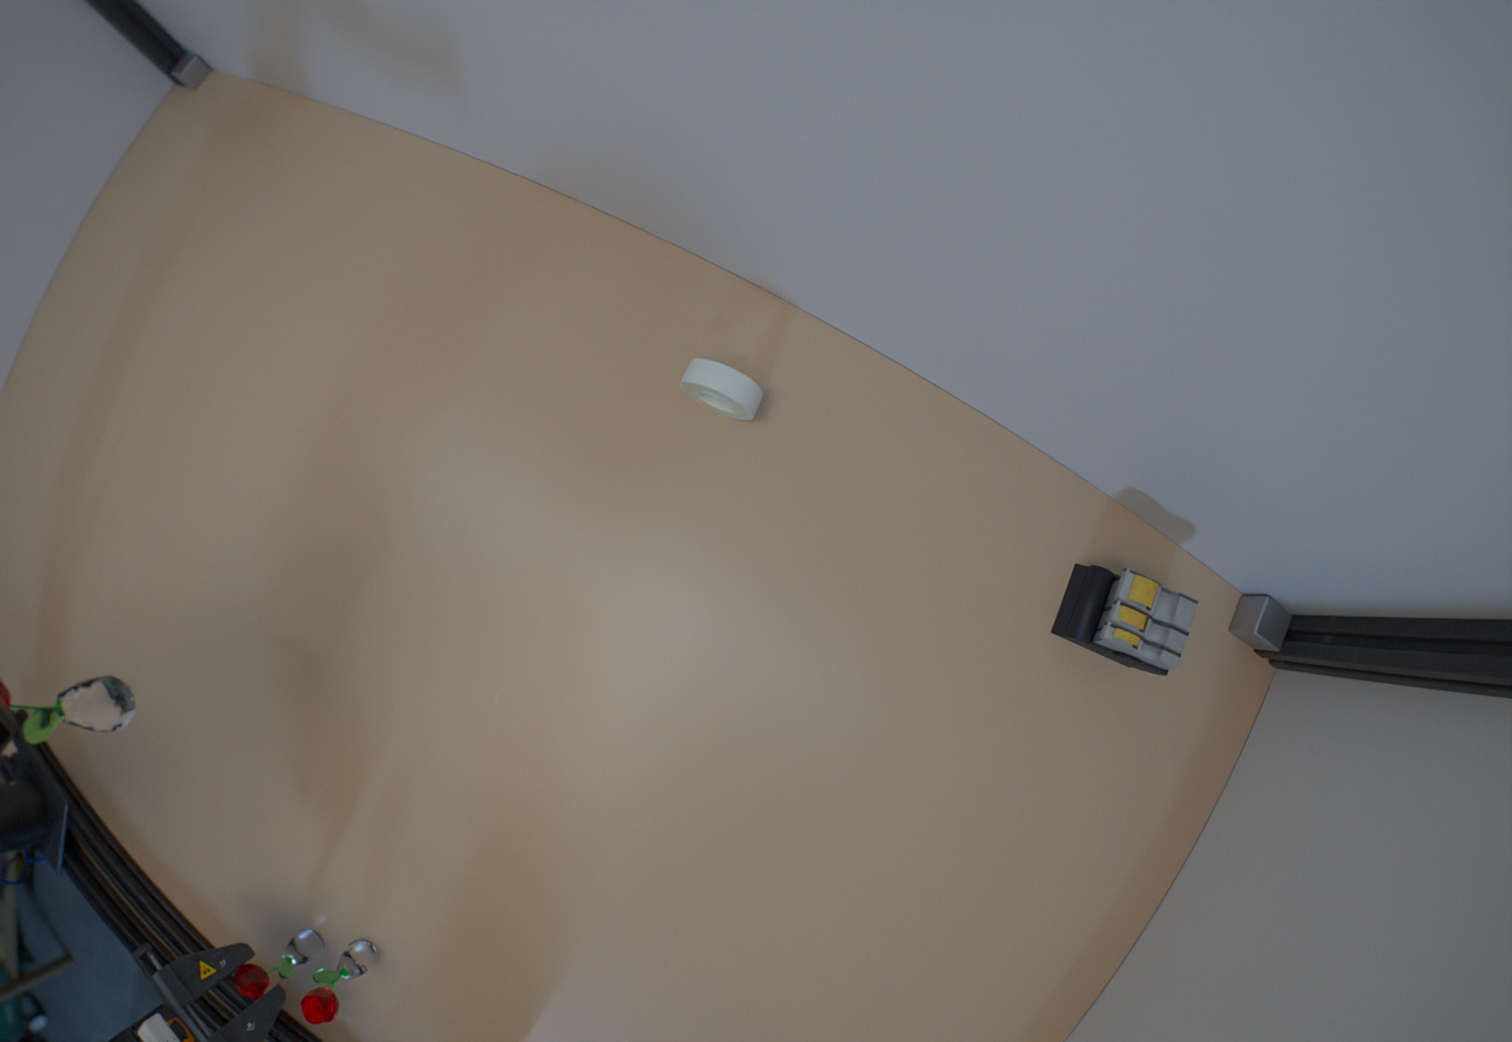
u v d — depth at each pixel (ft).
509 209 1.610
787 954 1.401
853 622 1.491
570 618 1.493
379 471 1.533
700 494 1.523
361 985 1.374
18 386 1.588
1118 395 1.090
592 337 1.566
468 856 1.427
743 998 1.386
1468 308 0.400
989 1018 1.369
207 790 1.433
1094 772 1.445
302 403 1.556
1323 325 0.602
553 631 1.490
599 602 1.497
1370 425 0.669
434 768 1.452
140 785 1.428
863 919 1.410
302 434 1.546
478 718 1.467
